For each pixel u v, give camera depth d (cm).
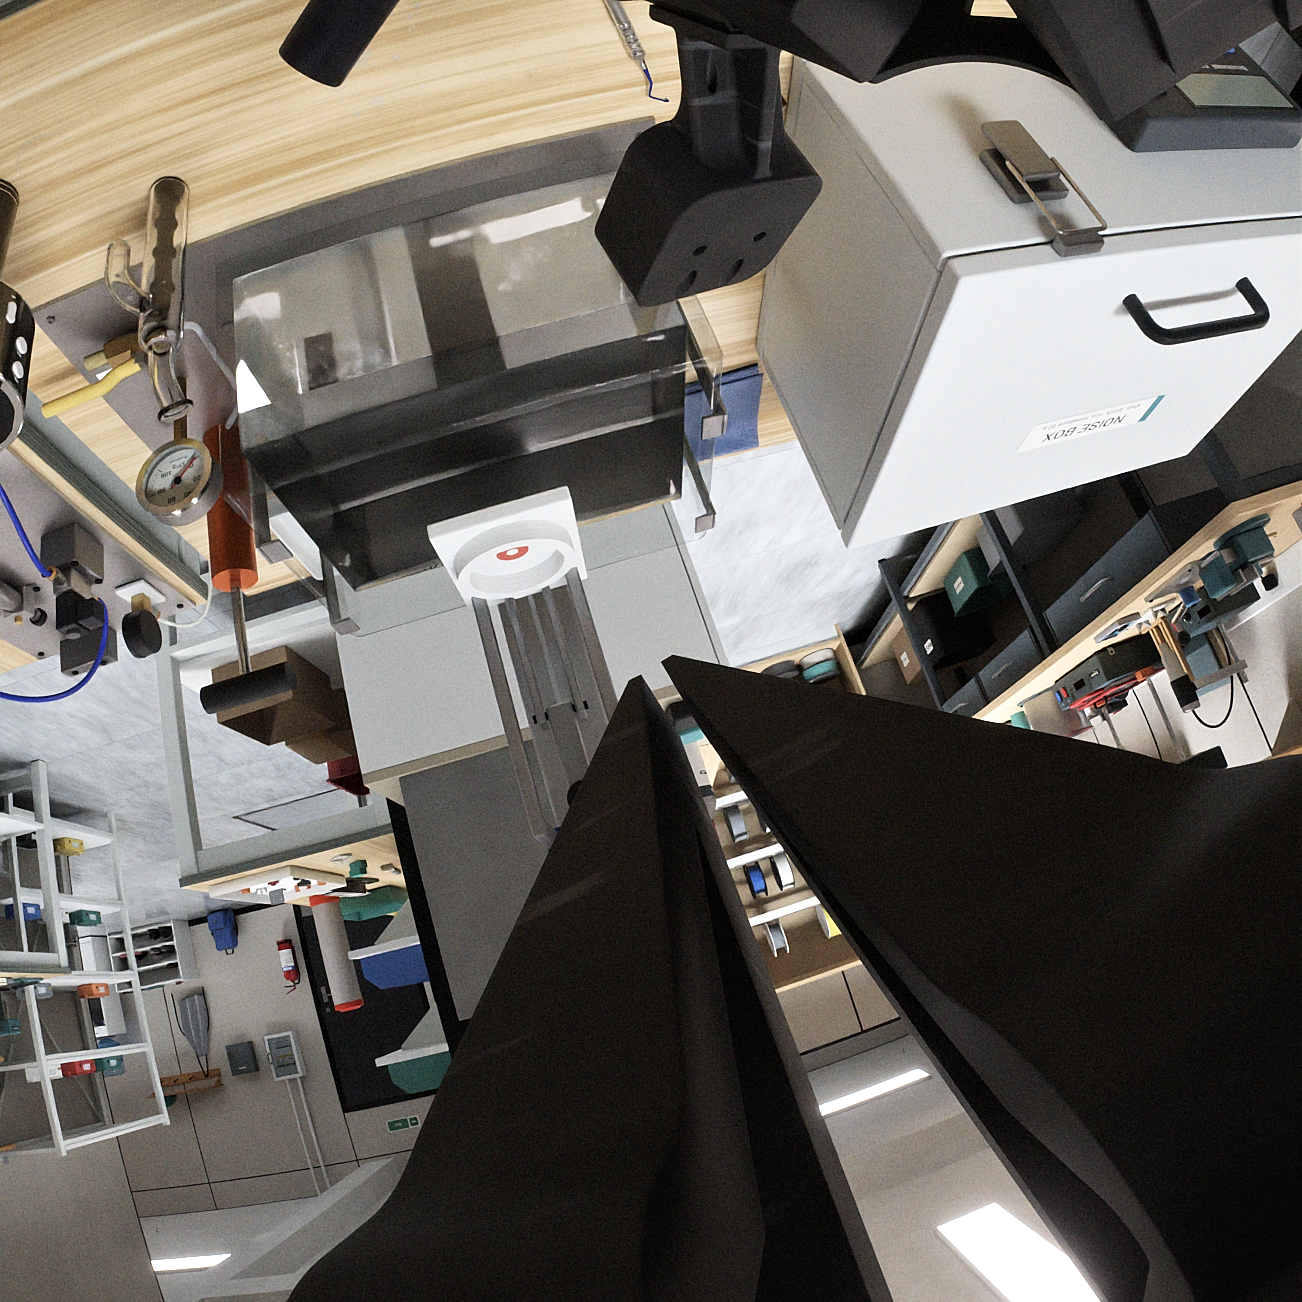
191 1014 705.8
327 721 241.5
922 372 49.6
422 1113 686.7
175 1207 642.5
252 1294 337.0
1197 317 51.3
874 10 12.9
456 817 137.6
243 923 747.8
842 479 69.0
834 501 72.5
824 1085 628.1
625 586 150.8
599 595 150.3
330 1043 708.7
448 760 140.0
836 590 404.2
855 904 5.1
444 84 45.6
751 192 18.6
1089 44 10.0
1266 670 235.8
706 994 5.4
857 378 59.5
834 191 52.3
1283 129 45.5
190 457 56.6
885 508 67.0
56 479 61.9
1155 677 297.1
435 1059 179.9
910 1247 285.8
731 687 7.8
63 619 64.8
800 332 67.7
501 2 41.4
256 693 58.9
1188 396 63.5
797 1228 5.7
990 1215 281.8
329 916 242.4
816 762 6.1
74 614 65.1
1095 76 10.7
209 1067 696.0
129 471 67.6
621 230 20.4
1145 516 189.7
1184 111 43.8
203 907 701.4
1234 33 10.0
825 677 461.1
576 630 67.7
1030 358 51.1
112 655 83.5
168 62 37.3
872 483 62.9
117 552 73.4
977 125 46.7
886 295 50.6
